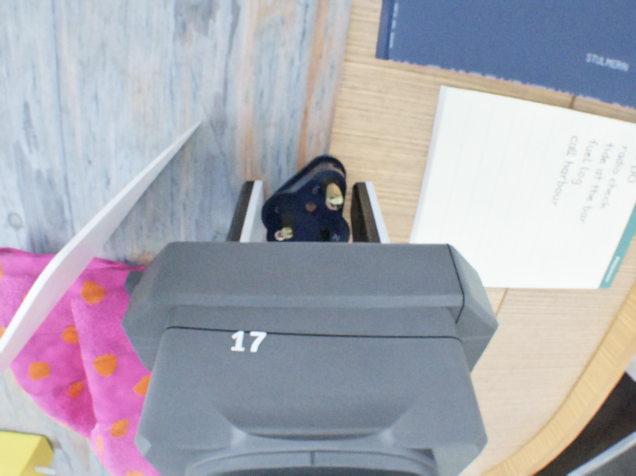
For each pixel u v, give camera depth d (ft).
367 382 0.295
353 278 0.366
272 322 0.336
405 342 0.323
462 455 0.272
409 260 0.386
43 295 0.241
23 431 0.890
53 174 0.593
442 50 0.506
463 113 0.573
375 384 0.293
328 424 0.262
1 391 0.818
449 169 0.613
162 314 0.354
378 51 0.530
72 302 0.608
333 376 0.298
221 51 0.532
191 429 0.261
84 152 0.581
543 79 0.528
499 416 0.963
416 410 0.276
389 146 0.621
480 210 0.649
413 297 0.351
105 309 0.637
